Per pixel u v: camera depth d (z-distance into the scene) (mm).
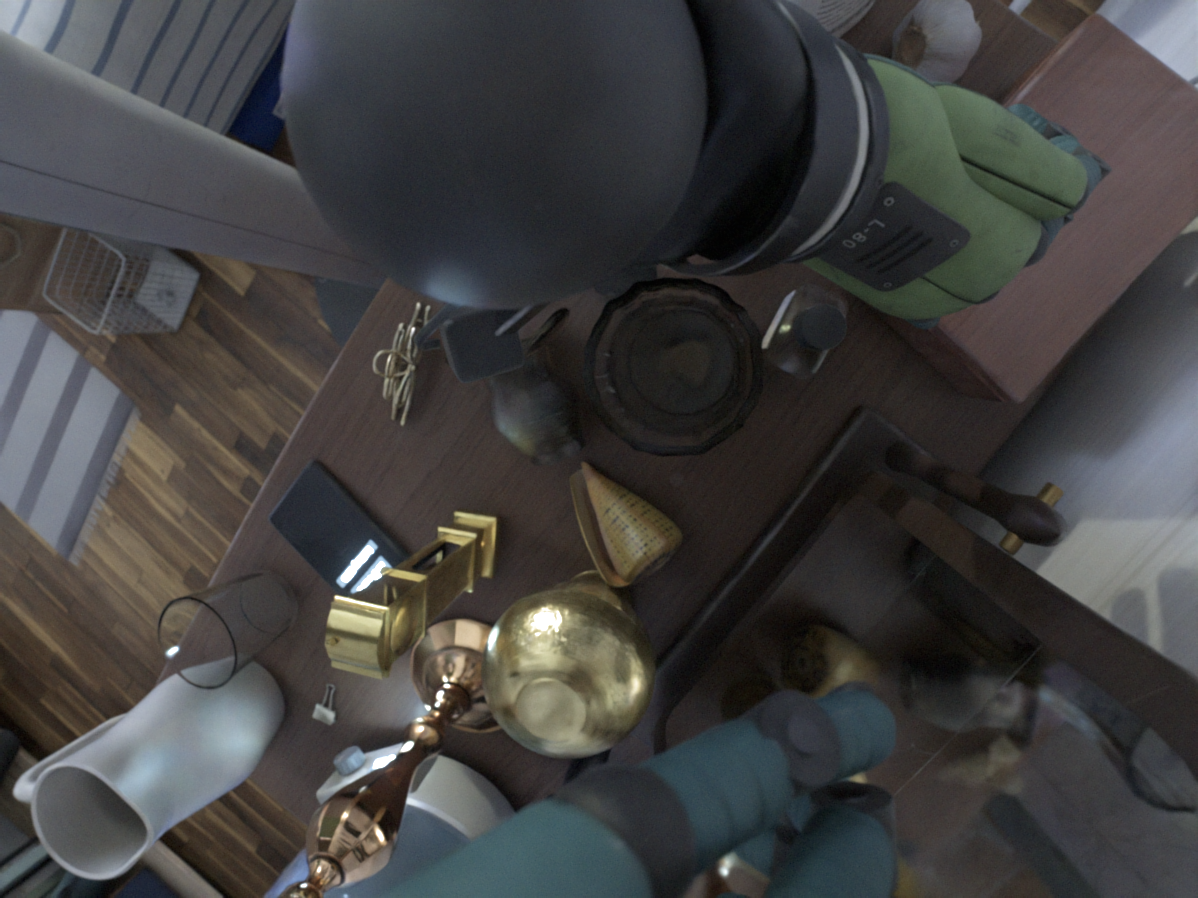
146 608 1612
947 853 159
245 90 1097
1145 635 234
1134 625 242
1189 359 313
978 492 258
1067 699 156
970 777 168
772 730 93
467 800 442
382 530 469
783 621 340
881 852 89
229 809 1651
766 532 413
